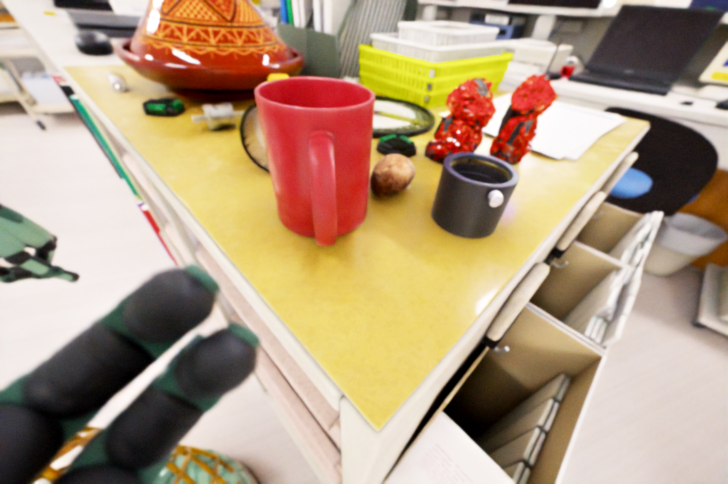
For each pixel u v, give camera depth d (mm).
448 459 302
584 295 503
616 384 1099
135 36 428
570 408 306
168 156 311
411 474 427
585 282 492
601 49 1404
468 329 179
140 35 418
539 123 477
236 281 207
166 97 455
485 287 200
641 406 1047
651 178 983
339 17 536
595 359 333
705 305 1321
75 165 2009
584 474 882
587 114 533
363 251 219
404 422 162
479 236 238
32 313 1157
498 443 408
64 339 1085
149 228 1580
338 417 269
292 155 179
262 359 503
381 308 180
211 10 406
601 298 391
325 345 159
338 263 207
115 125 362
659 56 1302
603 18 1615
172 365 52
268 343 318
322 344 159
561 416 313
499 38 1812
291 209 212
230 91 435
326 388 150
